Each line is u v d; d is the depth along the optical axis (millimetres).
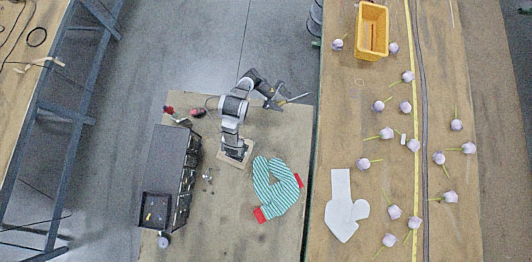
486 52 2319
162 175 960
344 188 1144
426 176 1160
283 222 1112
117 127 2112
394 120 1232
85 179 1995
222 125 834
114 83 2216
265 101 1112
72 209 1930
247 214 1121
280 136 1210
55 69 2257
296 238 1094
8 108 1367
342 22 1372
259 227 1106
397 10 1402
